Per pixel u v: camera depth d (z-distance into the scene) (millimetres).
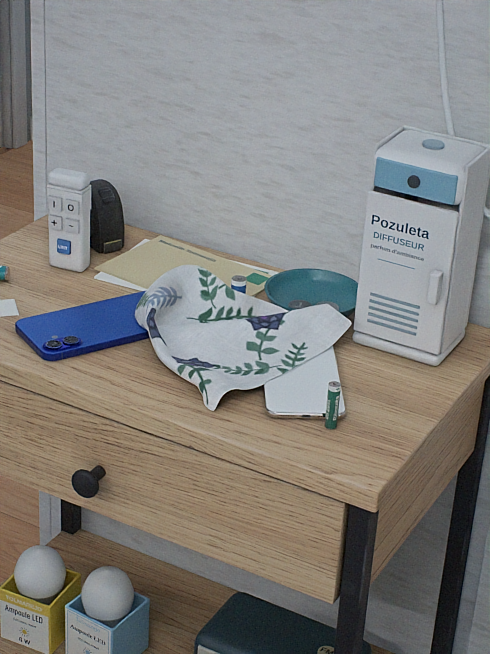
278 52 1393
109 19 1476
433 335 1288
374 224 1272
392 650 1633
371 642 1644
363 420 1213
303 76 1390
